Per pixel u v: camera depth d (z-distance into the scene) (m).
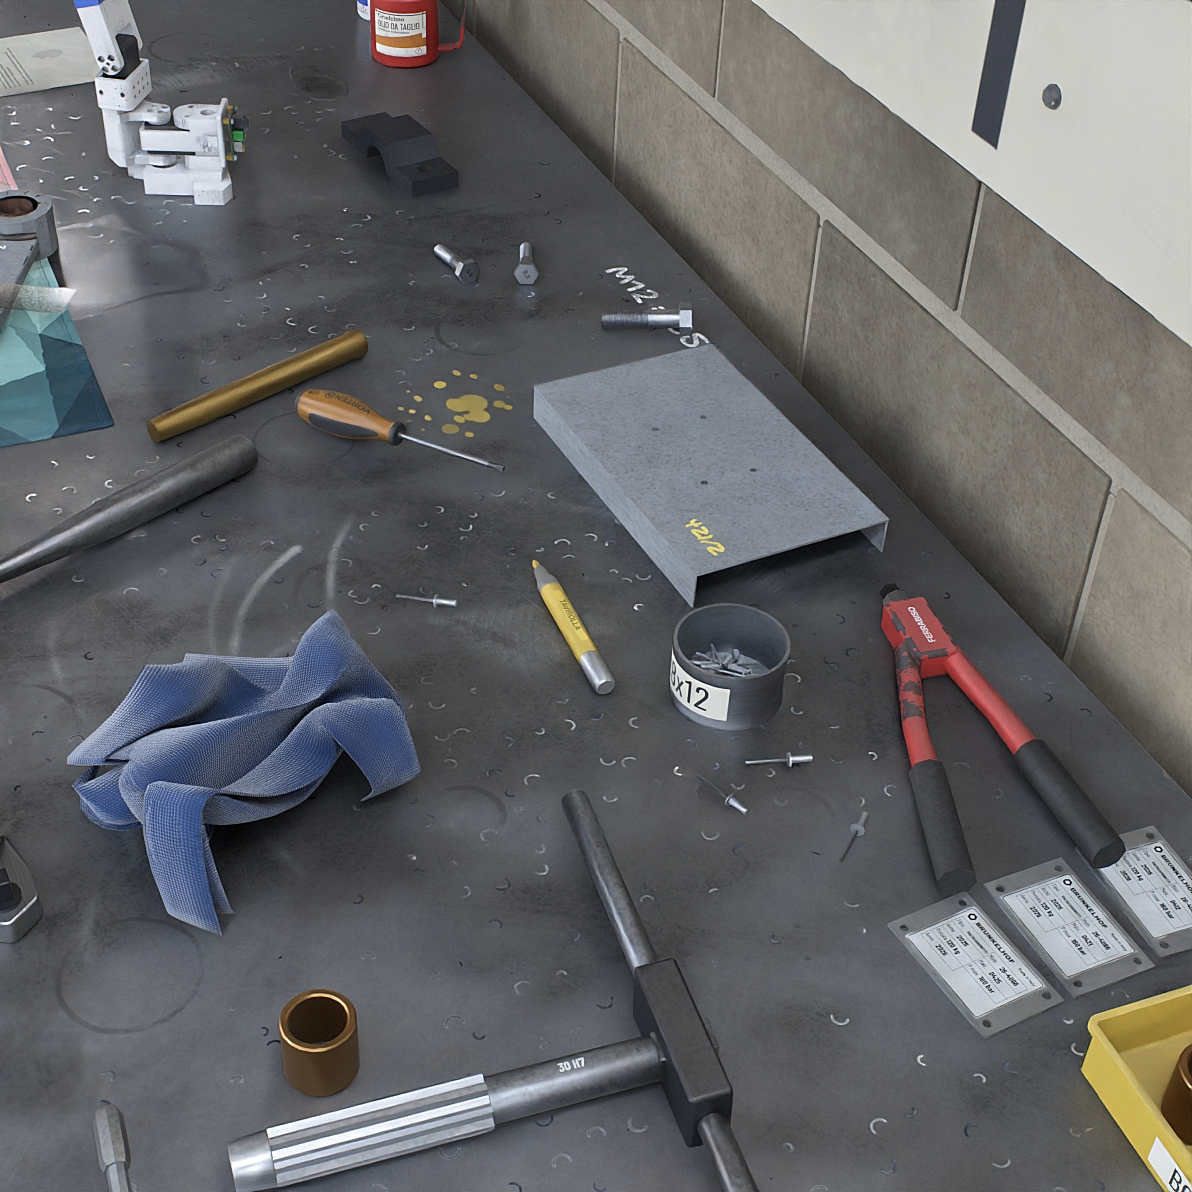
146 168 1.699
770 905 1.056
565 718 1.172
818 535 1.286
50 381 1.452
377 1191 0.901
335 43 1.998
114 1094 0.939
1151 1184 0.922
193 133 1.674
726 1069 0.966
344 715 1.076
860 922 1.049
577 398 1.411
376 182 1.745
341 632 1.153
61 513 1.320
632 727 1.168
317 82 1.917
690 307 1.535
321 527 1.319
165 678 1.090
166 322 1.531
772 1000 1.003
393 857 1.074
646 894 1.059
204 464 1.327
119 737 1.069
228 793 1.018
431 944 1.024
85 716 1.156
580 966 1.016
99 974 0.998
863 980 1.016
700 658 1.217
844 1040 0.984
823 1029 0.989
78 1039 0.964
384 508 1.340
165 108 1.683
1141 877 1.082
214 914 0.999
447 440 1.412
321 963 1.010
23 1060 0.953
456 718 1.168
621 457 1.351
